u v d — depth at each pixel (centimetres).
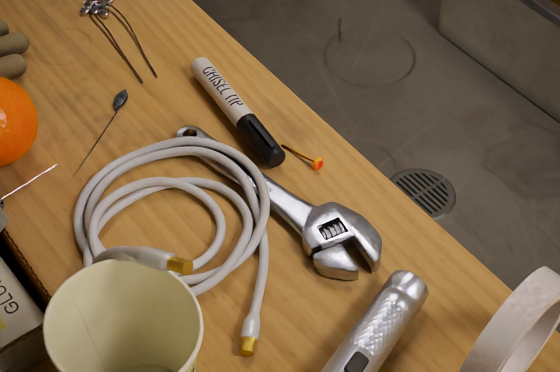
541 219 184.1
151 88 78.4
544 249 179.1
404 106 205.7
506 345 51.3
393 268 65.8
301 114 76.3
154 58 80.9
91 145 73.9
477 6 205.7
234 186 71.0
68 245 67.2
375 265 64.7
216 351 61.3
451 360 60.9
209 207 69.0
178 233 68.0
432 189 189.3
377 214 69.2
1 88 68.4
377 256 64.6
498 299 64.1
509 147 197.3
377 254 64.8
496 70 210.9
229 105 74.5
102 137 74.5
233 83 78.8
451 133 200.1
